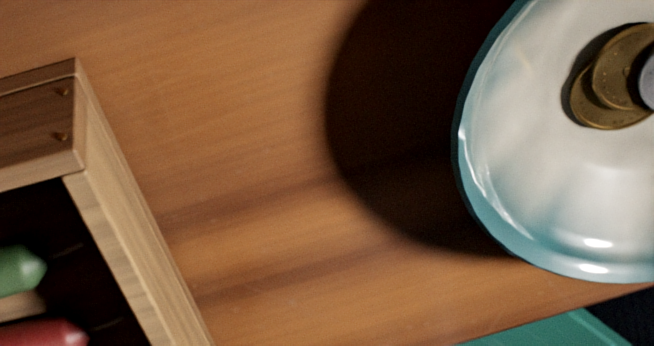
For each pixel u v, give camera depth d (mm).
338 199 320
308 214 322
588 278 314
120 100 290
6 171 260
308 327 352
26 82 277
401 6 282
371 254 335
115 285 322
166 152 302
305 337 355
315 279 339
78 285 320
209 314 343
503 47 270
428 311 354
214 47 283
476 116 280
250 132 301
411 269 341
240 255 329
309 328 352
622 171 315
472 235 335
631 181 316
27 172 260
